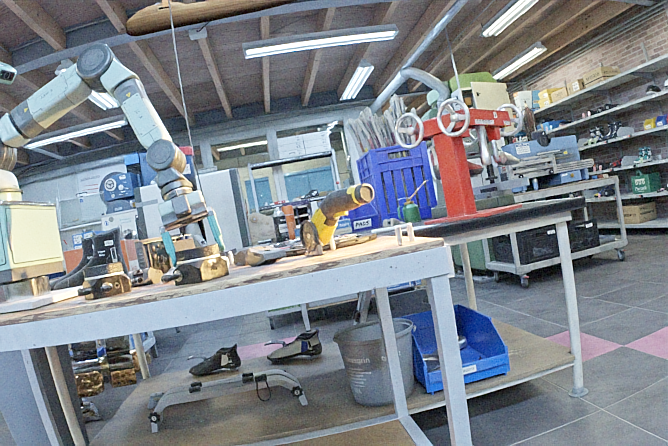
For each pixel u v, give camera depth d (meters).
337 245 1.240
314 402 1.873
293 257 1.215
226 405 1.989
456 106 5.664
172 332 5.048
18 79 3.970
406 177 2.480
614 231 6.247
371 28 4.849
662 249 4.174
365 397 1.730
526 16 5.196
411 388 1.761
